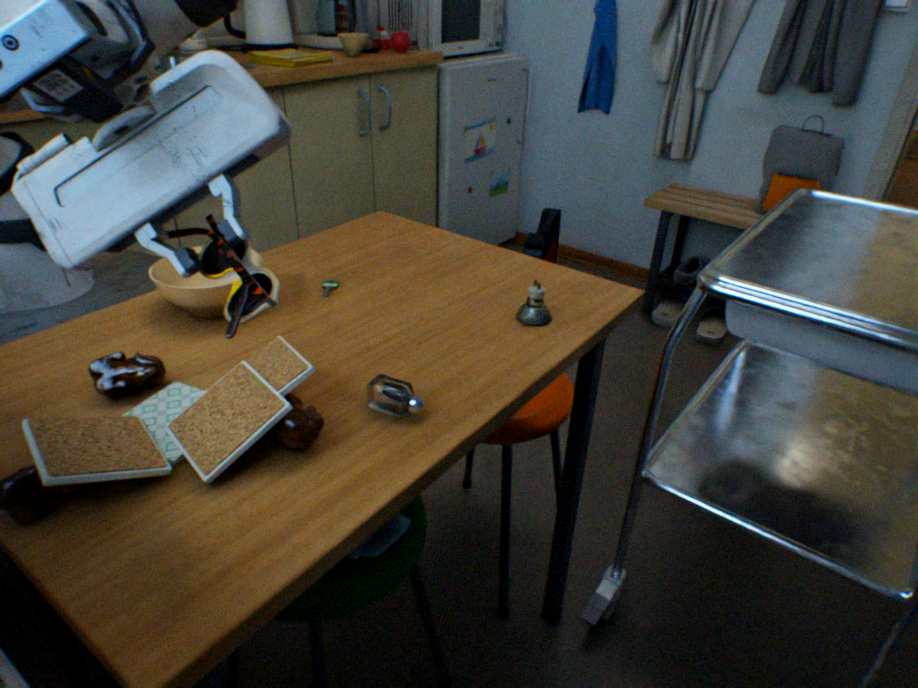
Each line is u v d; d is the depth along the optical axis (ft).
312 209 6.775
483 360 2.565
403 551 2.947
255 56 6.206
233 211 1.561
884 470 3.903
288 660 4.059
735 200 7.742
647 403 6.577
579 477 3.697
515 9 8.844
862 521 3.532
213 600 1.574
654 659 4.131
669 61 7.532
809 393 4.602
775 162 6.948
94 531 1.752
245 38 6.727
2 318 3.206
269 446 2.077
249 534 1.757
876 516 3.567
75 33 1.159
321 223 6.942
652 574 4.713
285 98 6.056
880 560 3.298
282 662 4.046
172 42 1.833
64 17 1.143
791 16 6.577
